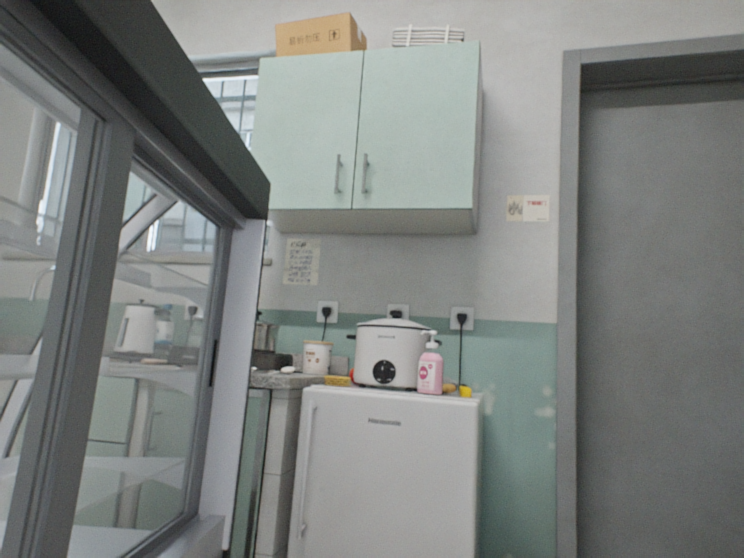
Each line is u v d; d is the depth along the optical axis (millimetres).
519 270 1887
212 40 2390
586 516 1851
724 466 1781
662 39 1909
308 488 1382
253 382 1449
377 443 1359
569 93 1943
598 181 2037
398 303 1973
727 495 1766
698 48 1863
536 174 1932
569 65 1962
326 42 1928
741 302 1852
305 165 1811
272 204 1815
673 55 1879
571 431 1745
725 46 1843
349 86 1823
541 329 1833
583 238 2013
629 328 1921
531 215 1910
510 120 1992
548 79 1984
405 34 1894
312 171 1800
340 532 1343
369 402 1382
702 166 1958
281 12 2327
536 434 1778
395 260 2005
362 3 2236
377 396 1381
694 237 1923
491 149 1990
